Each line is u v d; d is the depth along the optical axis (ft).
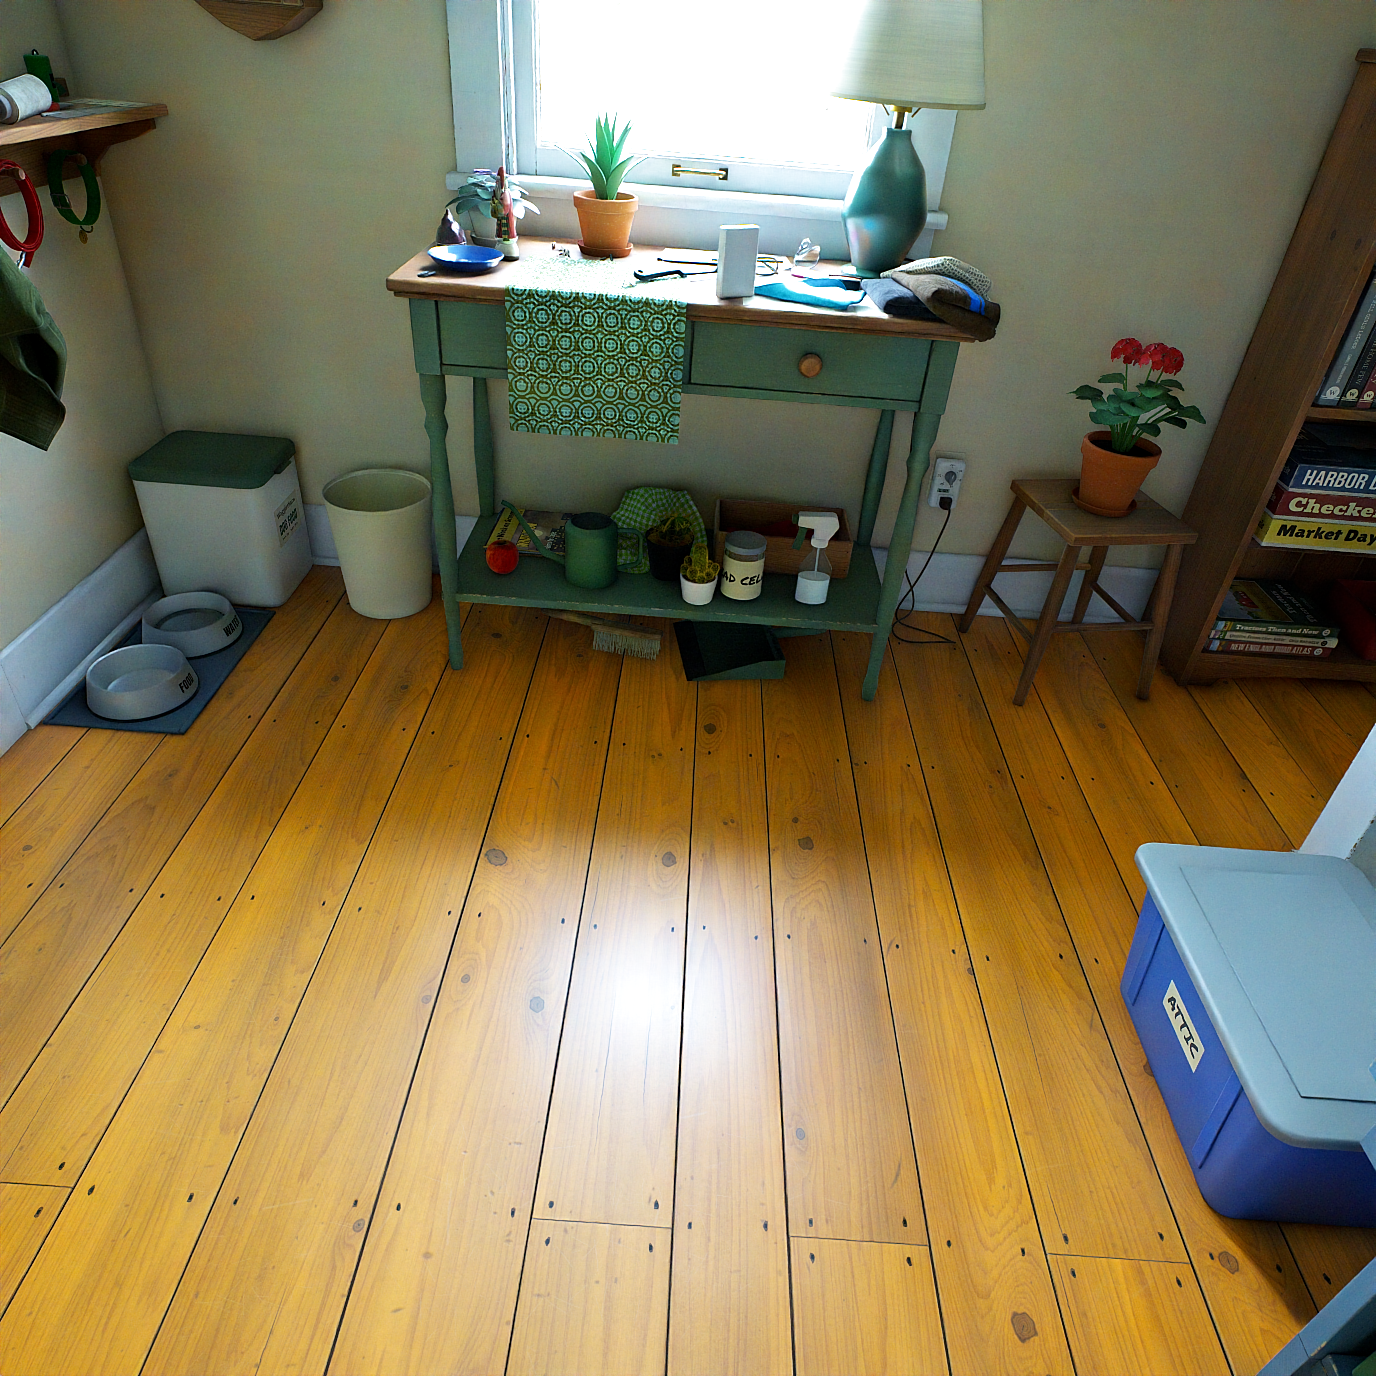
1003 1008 4.767
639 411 5.566
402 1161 3.945
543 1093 4.231
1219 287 6.553
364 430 7.338
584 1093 4.244
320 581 7.695
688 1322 3.531
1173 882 4.372
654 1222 3.814
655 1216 3.833
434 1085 4.227
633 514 7.062
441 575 6.382
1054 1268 3.776
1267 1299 3.734
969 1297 3.669
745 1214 3.864
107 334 6.598
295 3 5.495
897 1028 4.631
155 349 7.036
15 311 4.911
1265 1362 3.553
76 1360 3.308
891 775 6.193
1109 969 5.014
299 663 6.761
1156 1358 3.540
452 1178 3.901
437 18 5.827
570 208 6.352
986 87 5.937
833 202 6.310
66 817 5.395
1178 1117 4.246
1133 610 7.952
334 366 7.064
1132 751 6.580
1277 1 5.645
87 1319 3.410
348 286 6.738
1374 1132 2.941
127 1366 3.304
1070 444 7.218
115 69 6.035
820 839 5.664
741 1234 3.799
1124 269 6.508
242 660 6.739
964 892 5.392
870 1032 4.602
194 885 5.056
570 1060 4.371
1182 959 4.064
